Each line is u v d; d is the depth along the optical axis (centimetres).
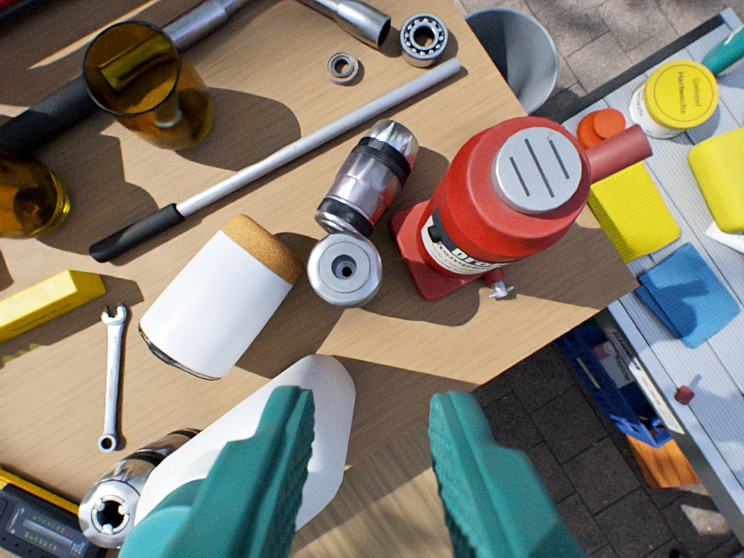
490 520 6.3
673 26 117.4
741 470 61.6
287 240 38.2
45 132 37.0
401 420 37.1
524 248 20.9
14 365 37.8
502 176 18.3
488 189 19.4
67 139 39.0
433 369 37.3
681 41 65.7
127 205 38.5
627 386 110.8
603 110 61.0
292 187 38.5
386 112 38.8
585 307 37.5
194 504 6.4
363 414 37.1
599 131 60.8
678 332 61.7
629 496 109.8
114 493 26.4
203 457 17.3
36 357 37.8
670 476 105.8
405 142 33.7
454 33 39.2
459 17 39.3
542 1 118.3
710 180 60.6
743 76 65.2
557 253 37.8
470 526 6.8
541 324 37.4
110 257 37.0
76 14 39.7
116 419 37.4
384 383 37.3
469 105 38.7
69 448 37.2
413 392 37.2
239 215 32.1
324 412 20.1
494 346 37.4
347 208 32.2
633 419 95.8
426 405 37.1
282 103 39.0
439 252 28.4
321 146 38.7
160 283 38.1
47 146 39.0
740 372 62.4
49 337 37.9
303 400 9.7
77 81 36.3
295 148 37.2
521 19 93.0
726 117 64.8
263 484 6.9
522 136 18.4
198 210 38.4
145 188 38.6
